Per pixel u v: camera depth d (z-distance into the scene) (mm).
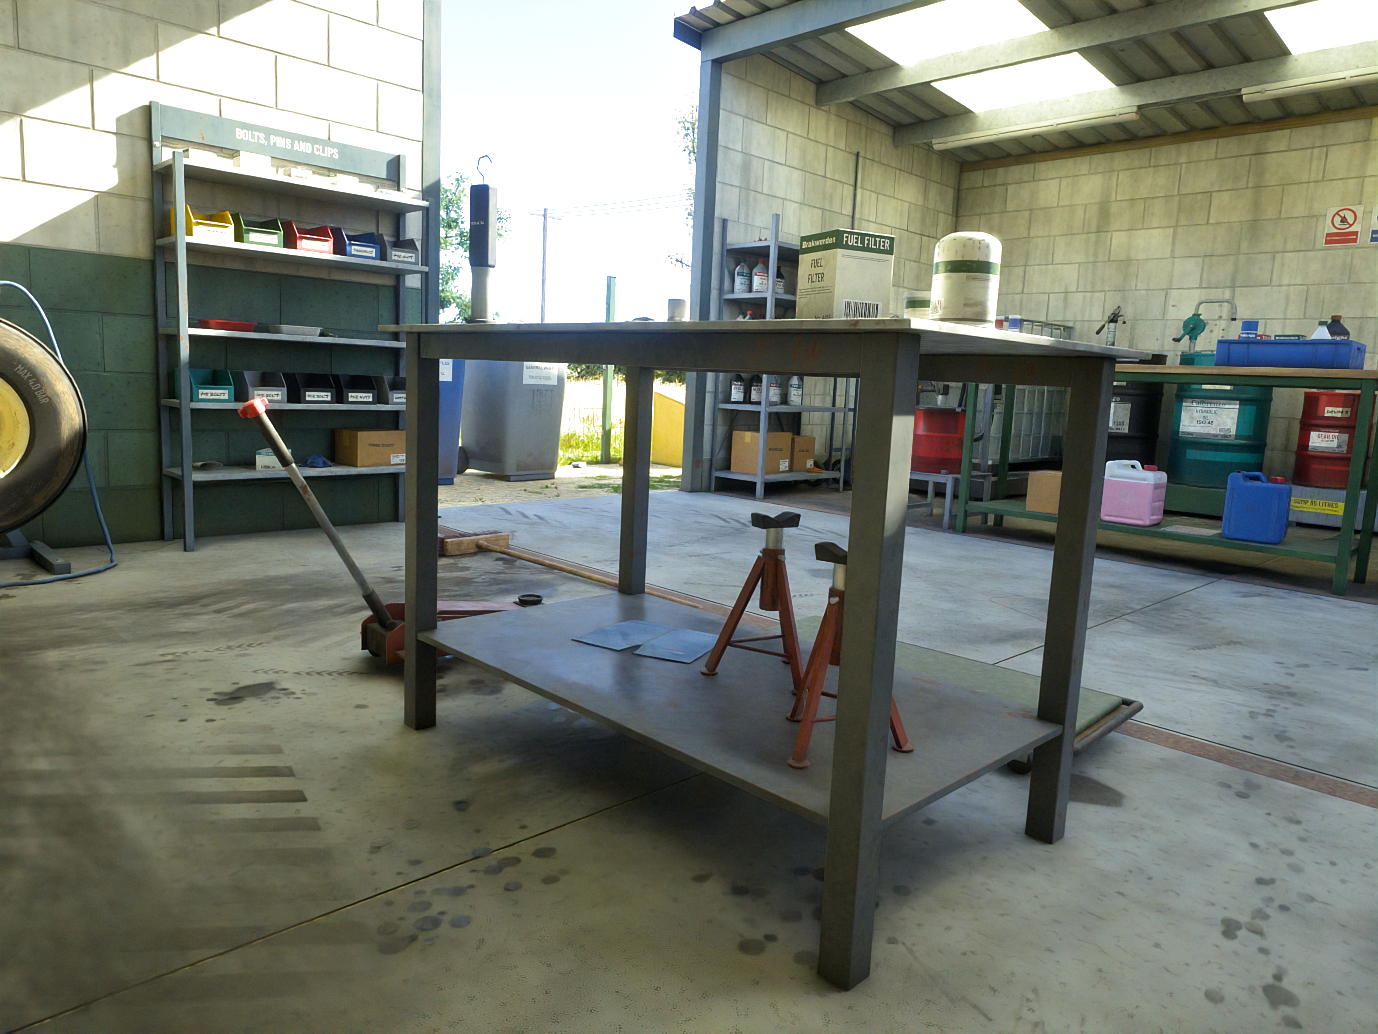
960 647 2797
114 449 3677
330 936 1250
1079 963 1268
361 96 4172
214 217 3742
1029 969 1250
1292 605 3603
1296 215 6327
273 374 3920
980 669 2249
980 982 1218
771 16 5512
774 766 1347
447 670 2364
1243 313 6591
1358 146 6060
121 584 3079
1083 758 1986
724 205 6123
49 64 3372
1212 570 4270
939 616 3166
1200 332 6410
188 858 1427
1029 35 5503
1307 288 6312
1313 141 6232
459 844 1507
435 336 1813
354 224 4226
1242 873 1532
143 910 1289
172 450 3824
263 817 1565
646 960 1231
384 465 4243
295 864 1424
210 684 2184
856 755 1153
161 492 3808
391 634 2269
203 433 3898
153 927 1252
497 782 1739
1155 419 6655
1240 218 6566
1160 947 1314
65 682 2153
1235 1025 1157
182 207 3464
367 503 4447
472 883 1395
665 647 1901
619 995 1159
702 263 6053
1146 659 2762
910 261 7714
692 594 3318
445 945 1242
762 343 1224
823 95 6573
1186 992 1217
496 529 4465
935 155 7758
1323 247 6231
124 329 3647
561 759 1855
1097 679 2544
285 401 3844
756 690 1673
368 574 3392
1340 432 5831
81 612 2730
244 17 3799
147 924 1258
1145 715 2273
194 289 3801
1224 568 4336
